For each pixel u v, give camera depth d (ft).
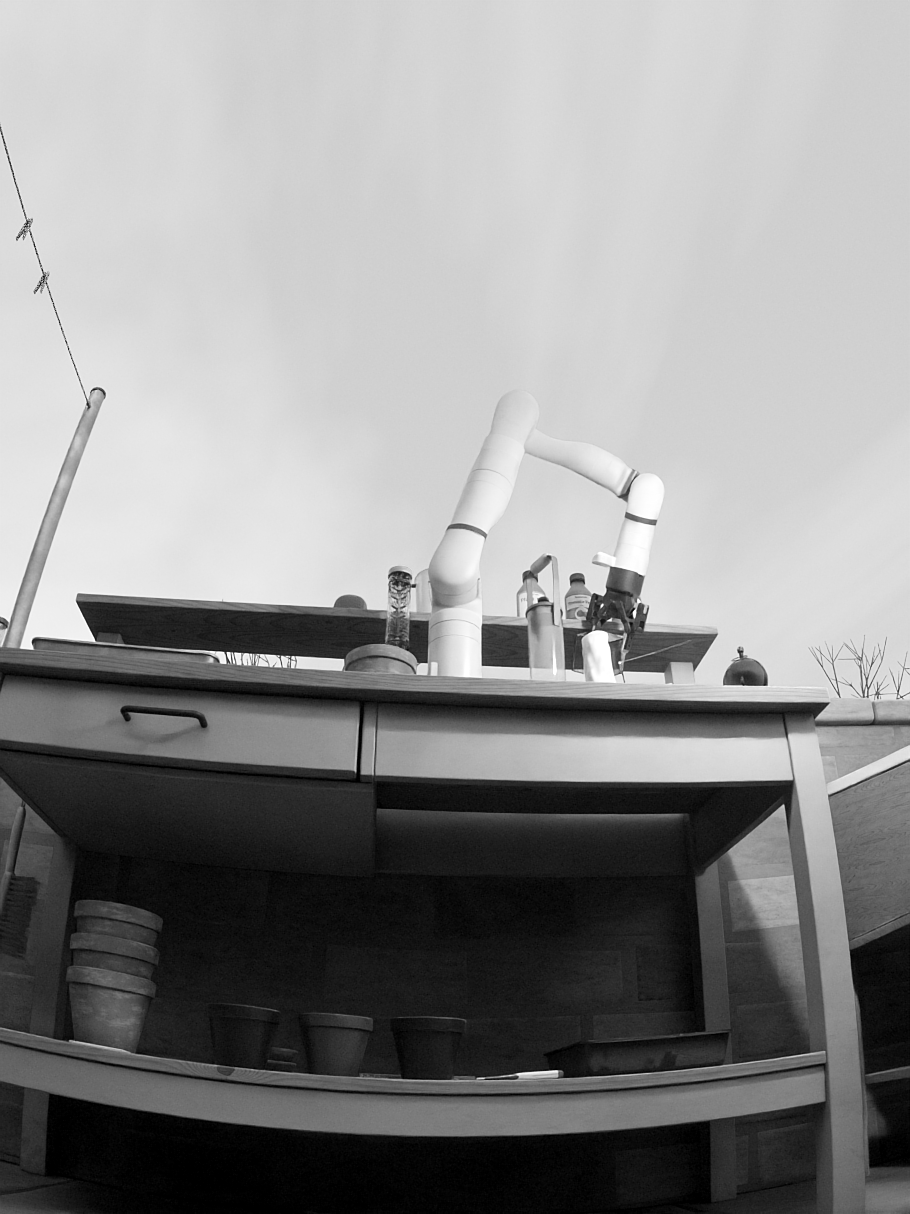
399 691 4.067
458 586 4.964
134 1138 4.270
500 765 4.013
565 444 5.793
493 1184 4.352
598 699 4.132
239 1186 4.192
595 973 5.204
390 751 4.006
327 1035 3.563
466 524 5.151
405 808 5.441
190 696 4.040
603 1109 3.136
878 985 5.188
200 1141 4.331
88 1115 4.313
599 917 5.421
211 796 4.103
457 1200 4.275
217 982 4.947
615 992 5.135
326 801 4.098
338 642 6.073
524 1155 4.479
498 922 5.361
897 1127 4.549
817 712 4.303
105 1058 3.041
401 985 5.072
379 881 5.459
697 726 4.209
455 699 4.129
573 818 5.639
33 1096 4.109
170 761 3.882
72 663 3.969
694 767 4.079
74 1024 3.678
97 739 3.857
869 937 4.455
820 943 3.571
